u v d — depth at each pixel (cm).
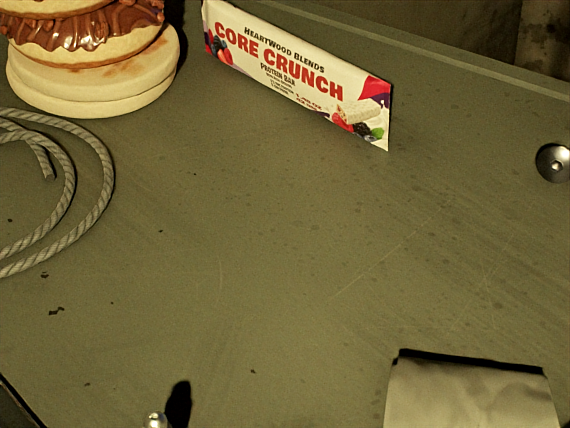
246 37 58.8
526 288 47.9
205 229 51.7
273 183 54.2
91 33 56.7
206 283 48.9
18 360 45.8
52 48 56.9
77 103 58.3
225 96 60.2
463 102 58.9
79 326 47.2
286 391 43.9
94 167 55.8
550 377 43.9
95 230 52.0
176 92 60.7
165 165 55.7
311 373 44.6
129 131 58.0
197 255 50.3
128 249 50.9
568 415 42.4
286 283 48.7
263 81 60.1
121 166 55.7
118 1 58.1
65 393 44.3
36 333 47.0
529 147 55.6
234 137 57.3
